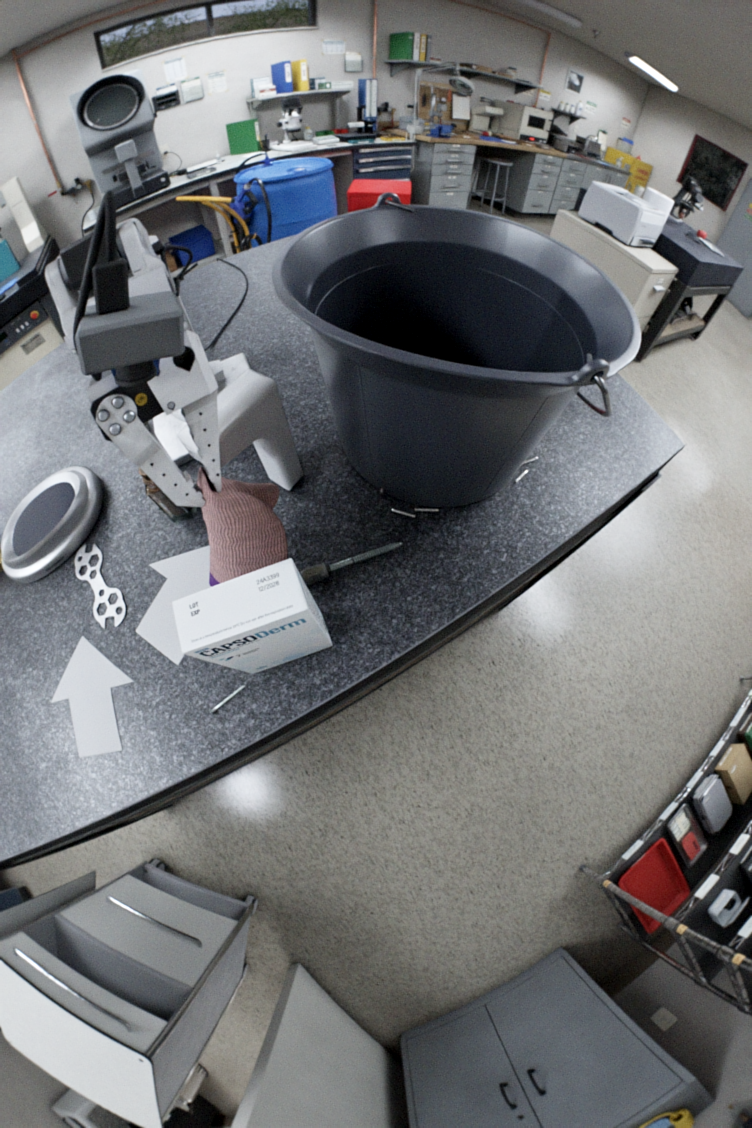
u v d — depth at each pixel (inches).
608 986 29.52
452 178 83.44
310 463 17.20
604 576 56.10
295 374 19.33
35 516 15.12
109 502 16.45
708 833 34.61
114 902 24.73
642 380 74.47
